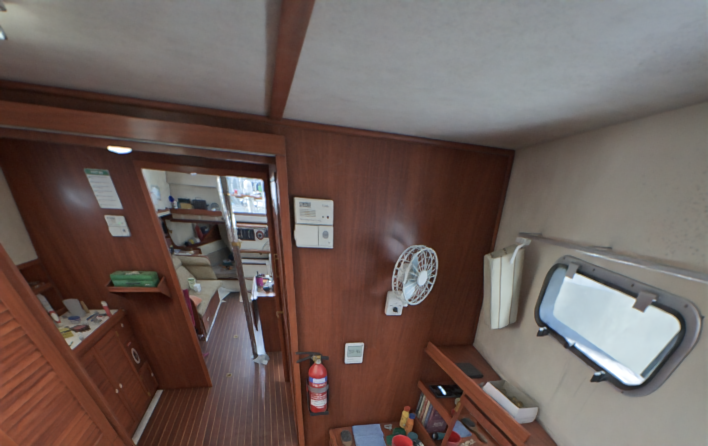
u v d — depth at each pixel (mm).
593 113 506
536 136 698
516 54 333
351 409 1489
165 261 2330
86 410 1056
